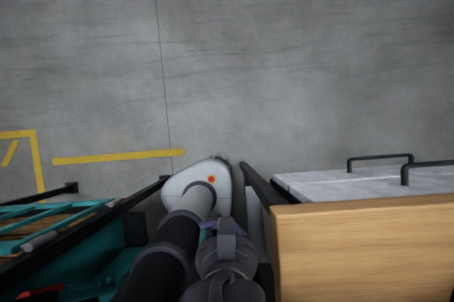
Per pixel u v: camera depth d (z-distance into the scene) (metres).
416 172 0.357
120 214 0.596
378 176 0.349
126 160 1.093
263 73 1.044
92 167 1.100
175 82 1.058
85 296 0.347
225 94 1.056
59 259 0.400
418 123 1.045
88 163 1.099
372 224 0.179
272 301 0.741
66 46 1.057
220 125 1.068
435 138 1.049
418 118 1.043
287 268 0.183
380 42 1.021
